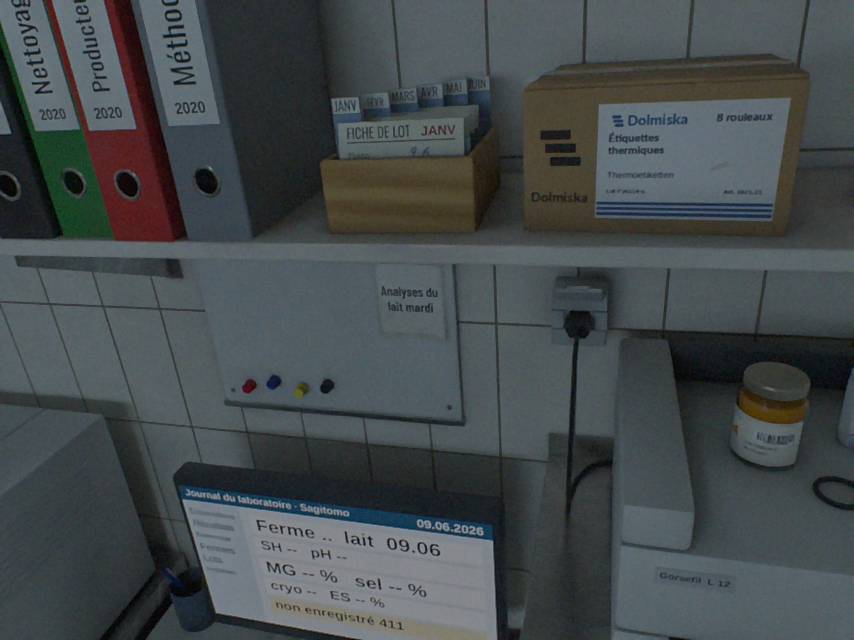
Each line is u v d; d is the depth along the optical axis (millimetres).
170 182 683
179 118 638
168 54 612
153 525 1405
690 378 863
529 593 803
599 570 826
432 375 1037
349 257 645
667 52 768
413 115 696
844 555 581
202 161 652
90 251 727
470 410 1061
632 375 795
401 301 992
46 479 1078
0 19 647
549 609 779
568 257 587
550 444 1044
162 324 1153
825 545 593
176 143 650
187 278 1094
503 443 1073
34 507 1056
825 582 571
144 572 1324
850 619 581
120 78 625
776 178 545
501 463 1091
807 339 871
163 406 1240
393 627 1060
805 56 735
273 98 720
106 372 1241
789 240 555
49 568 1092
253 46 672
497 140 773
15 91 684
